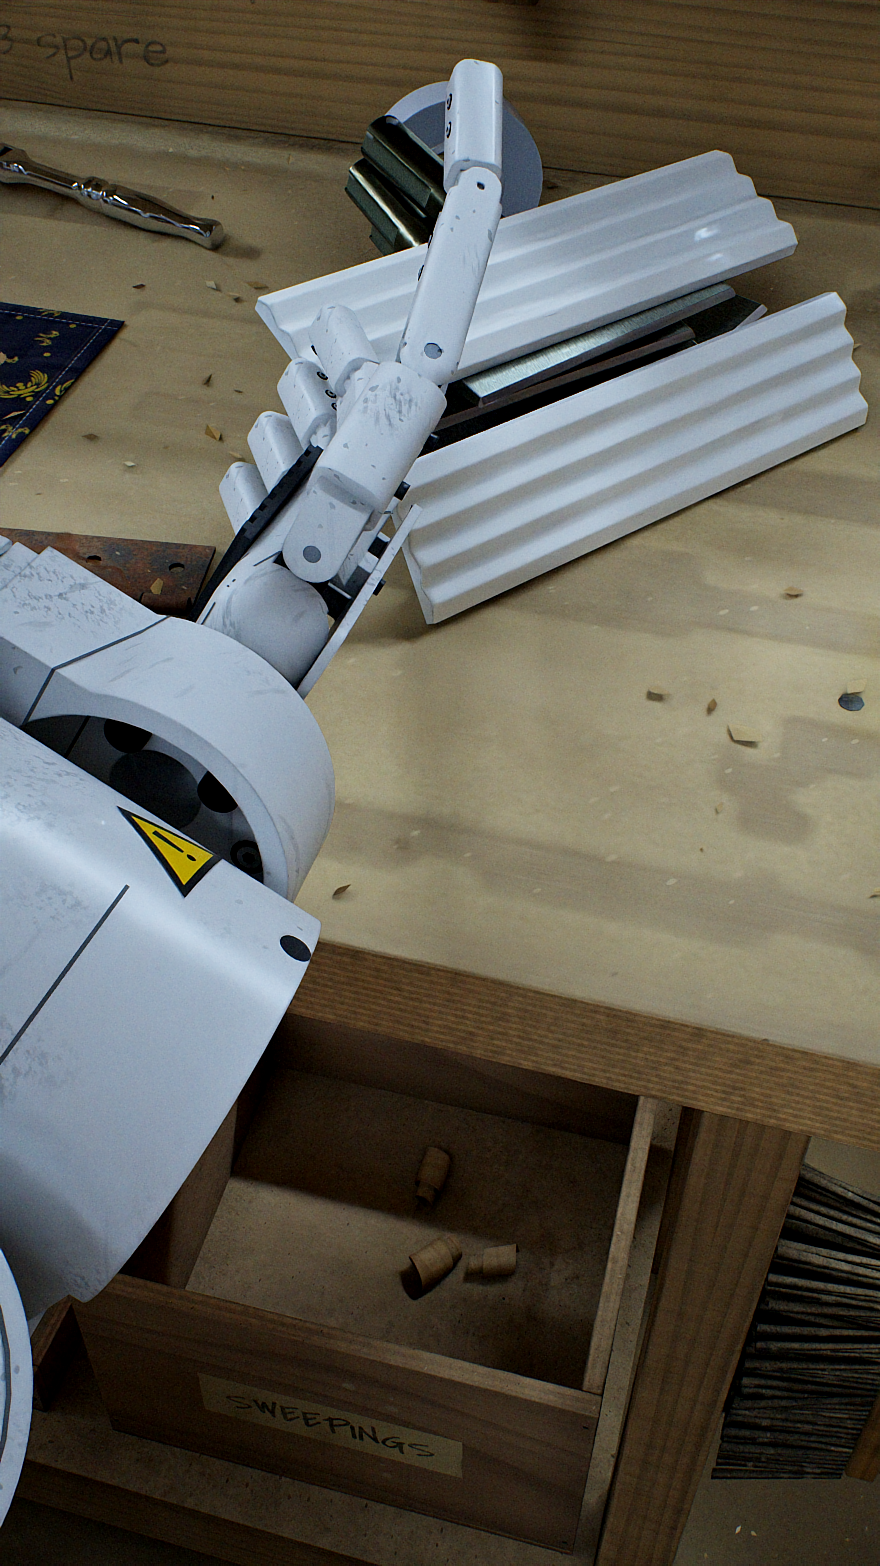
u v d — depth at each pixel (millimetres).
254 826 294
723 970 399
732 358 538
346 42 726
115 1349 909
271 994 249
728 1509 1133
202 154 745
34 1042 234
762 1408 692
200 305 643
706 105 701
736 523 538
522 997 398
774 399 552
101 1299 866
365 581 358
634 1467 749
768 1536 1120
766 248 554
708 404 535
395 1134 1152
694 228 546
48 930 238
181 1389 925
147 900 248
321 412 447
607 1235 1095
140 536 529
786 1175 550
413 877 420
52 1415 1007
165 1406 950
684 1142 1125
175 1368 906
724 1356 651
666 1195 1181
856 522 539
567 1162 1137
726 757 455
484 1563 946
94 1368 937
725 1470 756
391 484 325
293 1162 1134
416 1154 1140
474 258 345
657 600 507
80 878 244
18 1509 1128
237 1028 243
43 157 743
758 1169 552
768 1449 737
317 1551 958
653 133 716
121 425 578
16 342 617
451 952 402
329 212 705
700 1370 665
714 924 410
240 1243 1088
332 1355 839
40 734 323
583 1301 1060
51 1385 1006
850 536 533
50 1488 1018
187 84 760
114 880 247
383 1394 857
